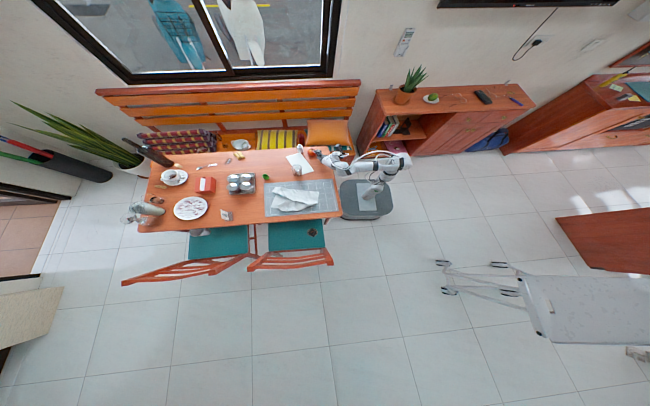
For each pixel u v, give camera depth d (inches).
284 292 62.88
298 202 45.10
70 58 41.07
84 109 54.78
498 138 81.03
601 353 58.35
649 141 89.59
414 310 61.75
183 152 62.58
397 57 47.66
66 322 57.97
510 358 57.24
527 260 69.23
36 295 55.38
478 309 62.35
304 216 43.93
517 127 81.47
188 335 57.46
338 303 61.99
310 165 49.69
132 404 50.96
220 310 60.32
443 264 63.48
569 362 57.23
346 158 70.15
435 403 52.65
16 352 54.75
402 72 52.13
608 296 33.15
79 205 73.25
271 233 53.46
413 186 80.57
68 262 64.88
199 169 48.31
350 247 69.45
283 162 49.85
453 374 55.34
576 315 31.82
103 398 51.29
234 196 45.52
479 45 46.49
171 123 61.58
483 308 62.51
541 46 47.91
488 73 55.10
